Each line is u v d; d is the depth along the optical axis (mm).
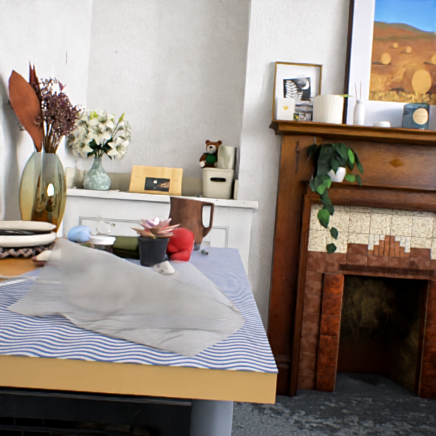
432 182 2158
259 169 2164
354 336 2457
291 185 2092
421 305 2233
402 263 2174
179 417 604
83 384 465
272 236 2177
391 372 2405
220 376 465
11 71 1545
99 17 2366
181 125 2390
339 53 2144
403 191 2046
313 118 2035
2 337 511
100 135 2082
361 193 2065
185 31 2371
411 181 2157
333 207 1975
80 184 2331
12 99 1462
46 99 1567
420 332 2223
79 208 2148
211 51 2376
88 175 2169
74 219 2150
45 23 1796
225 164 2175
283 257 2105
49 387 465
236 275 1055
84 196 2146
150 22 2368
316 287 2177
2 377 464
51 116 1519
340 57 2145
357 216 2164
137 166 2231
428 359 2181
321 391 2185
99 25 2368
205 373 465
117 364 464
